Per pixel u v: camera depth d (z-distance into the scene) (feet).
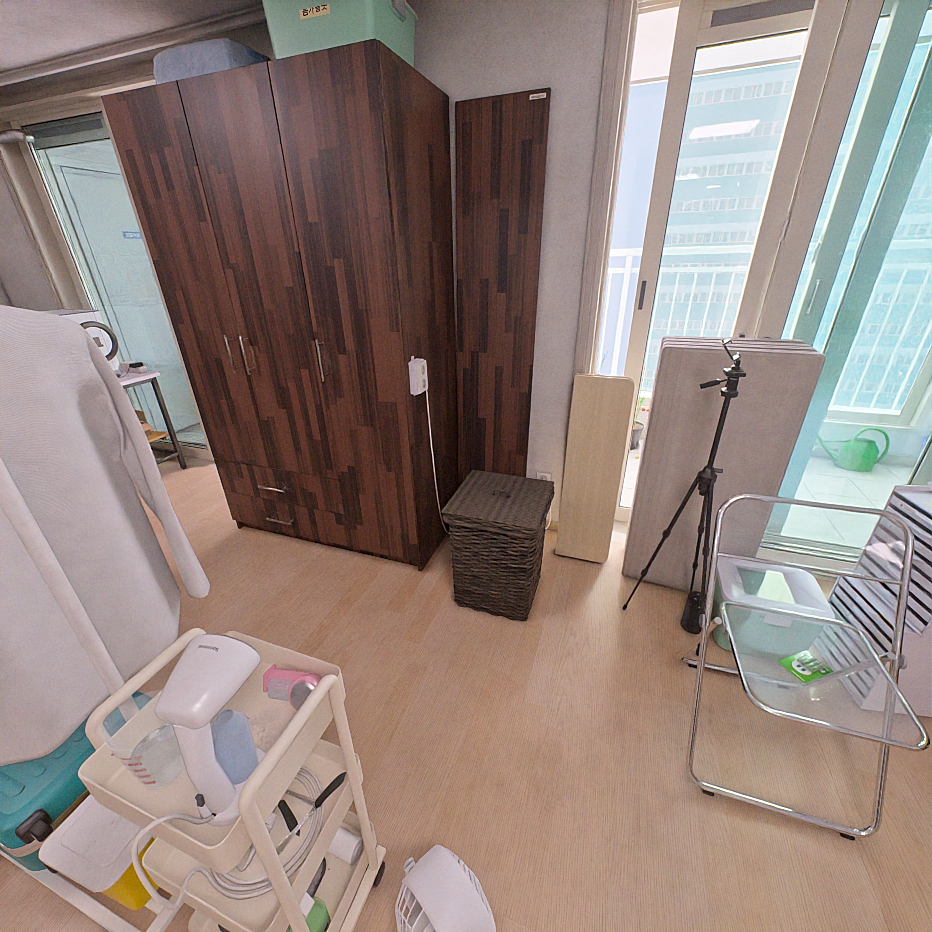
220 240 5.668
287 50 4.717
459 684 5.211
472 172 5.924
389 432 6.027
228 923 2.402
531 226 5.918
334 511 7.103
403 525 6.689
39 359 2.262
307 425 6.509
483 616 6.173
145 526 3.077
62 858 3.058
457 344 6.925
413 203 5.206
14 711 2.344
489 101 5.551
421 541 6.894
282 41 4.691
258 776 1.985
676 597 6.417
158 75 5.400
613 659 5.475
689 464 5.708
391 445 6.111
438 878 2.822
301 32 4.599
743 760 4.372
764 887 3.513
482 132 5.706
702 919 3.355
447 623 6.073
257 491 7.576
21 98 8.085
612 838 3.821
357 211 4.875
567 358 6.627
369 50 4.178
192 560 3.150
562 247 6.013
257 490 7.565
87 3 5.514
